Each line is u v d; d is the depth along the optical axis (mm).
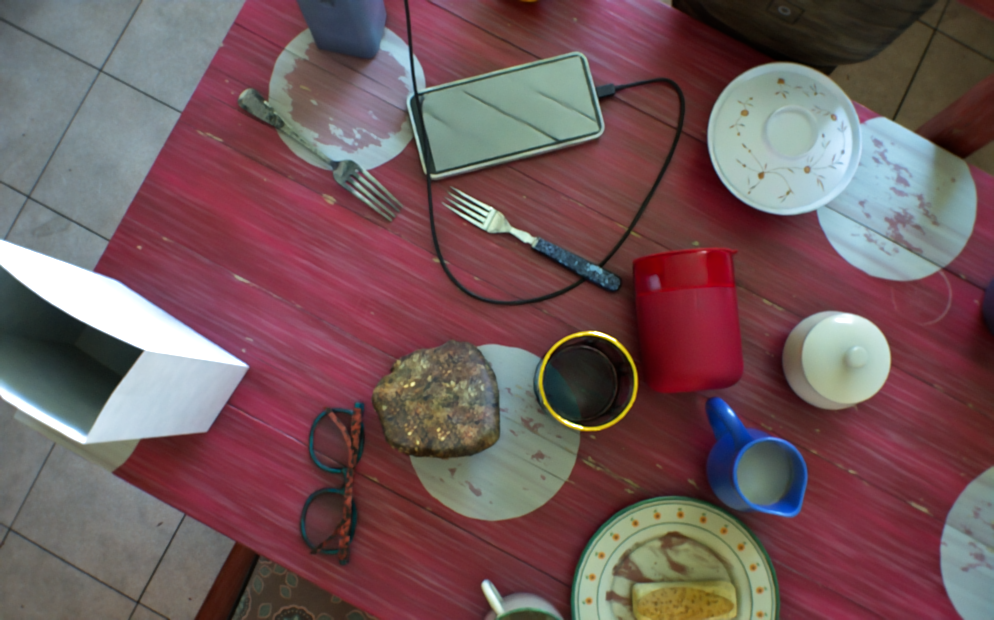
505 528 868
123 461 872
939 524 869
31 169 1646
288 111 900
